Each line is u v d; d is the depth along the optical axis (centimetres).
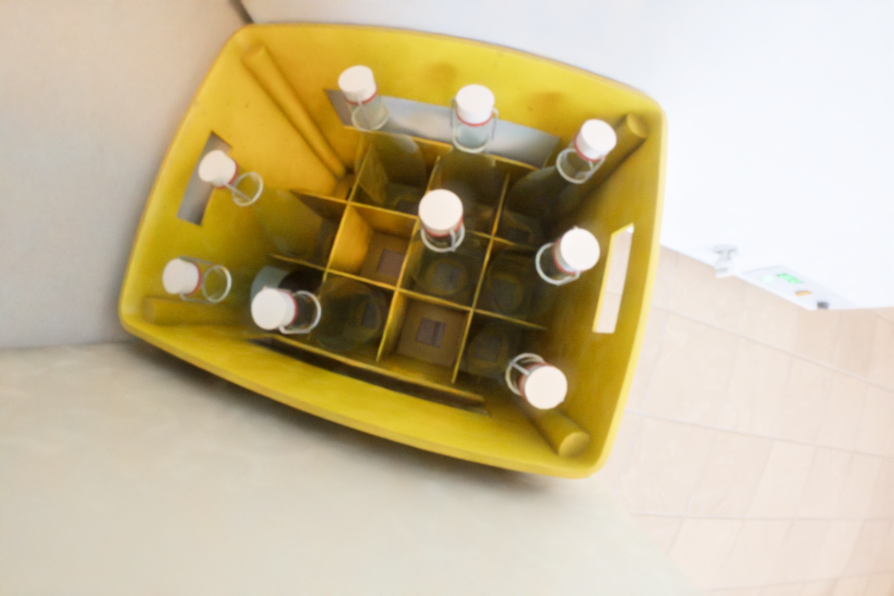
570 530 15.2
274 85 26.5
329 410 18.3
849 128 13.5
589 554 13.0
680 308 51.6
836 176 17.7
